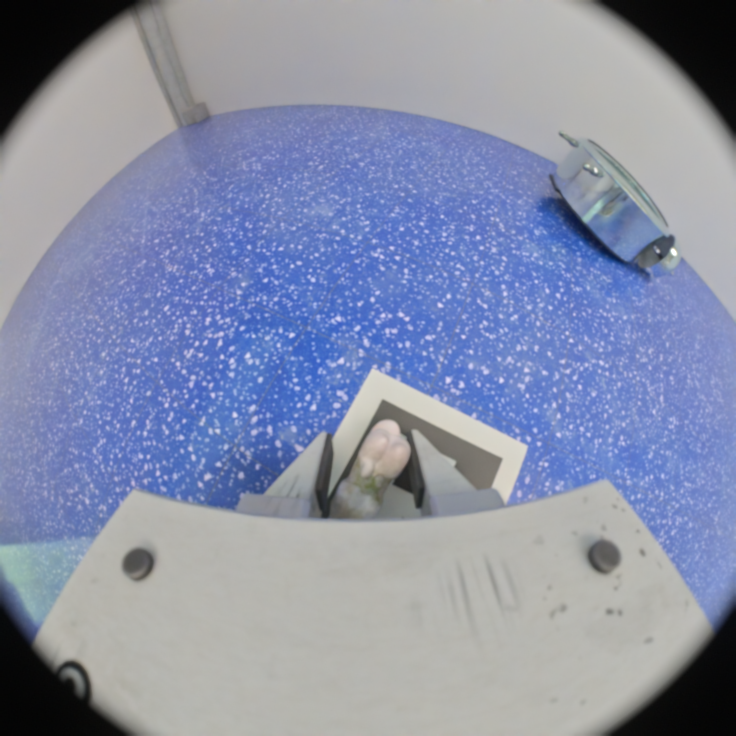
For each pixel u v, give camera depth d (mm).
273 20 123
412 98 212
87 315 134
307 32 144
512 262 138
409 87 199
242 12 103
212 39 141
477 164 182
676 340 121
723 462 81
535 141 193
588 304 129
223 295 131
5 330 144
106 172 232
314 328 122
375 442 81
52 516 79
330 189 162
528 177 180
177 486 96
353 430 106
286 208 156
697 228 122
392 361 116
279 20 124
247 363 117
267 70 207
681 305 135
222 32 132
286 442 105
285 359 117
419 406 109
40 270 177
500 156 193
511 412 107
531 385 112
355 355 117
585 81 94
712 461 84
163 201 178
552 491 94
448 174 172
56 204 174
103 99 127
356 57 174
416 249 139
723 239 96
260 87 238
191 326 125
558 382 112
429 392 111
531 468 99
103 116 152
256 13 109
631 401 107
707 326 129
